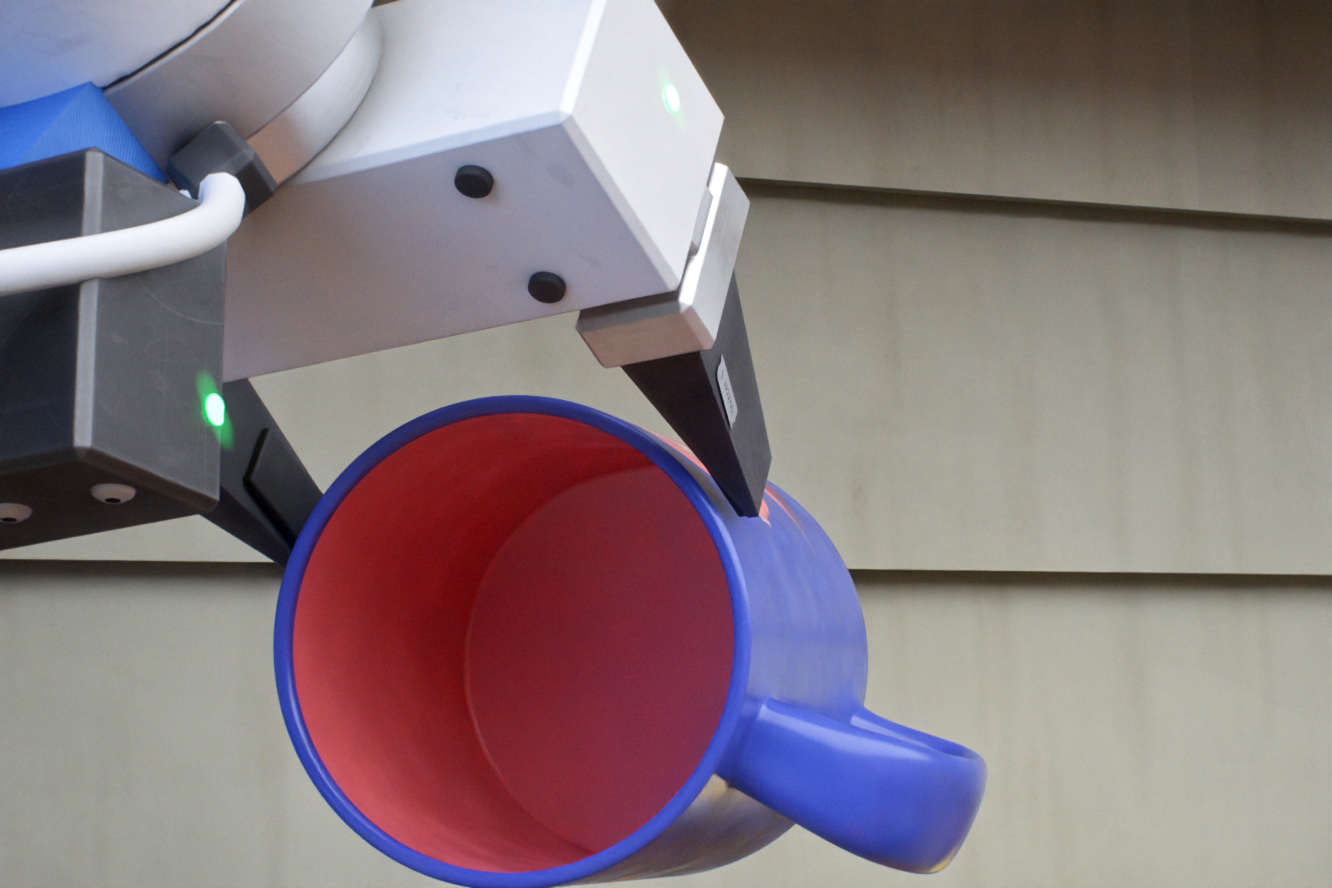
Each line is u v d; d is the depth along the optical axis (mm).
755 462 573
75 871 841
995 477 967
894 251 963
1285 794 1014
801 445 939
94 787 847
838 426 946
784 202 948
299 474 611
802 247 949
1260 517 1009
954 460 962
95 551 842
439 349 893
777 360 940
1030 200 978
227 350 546
